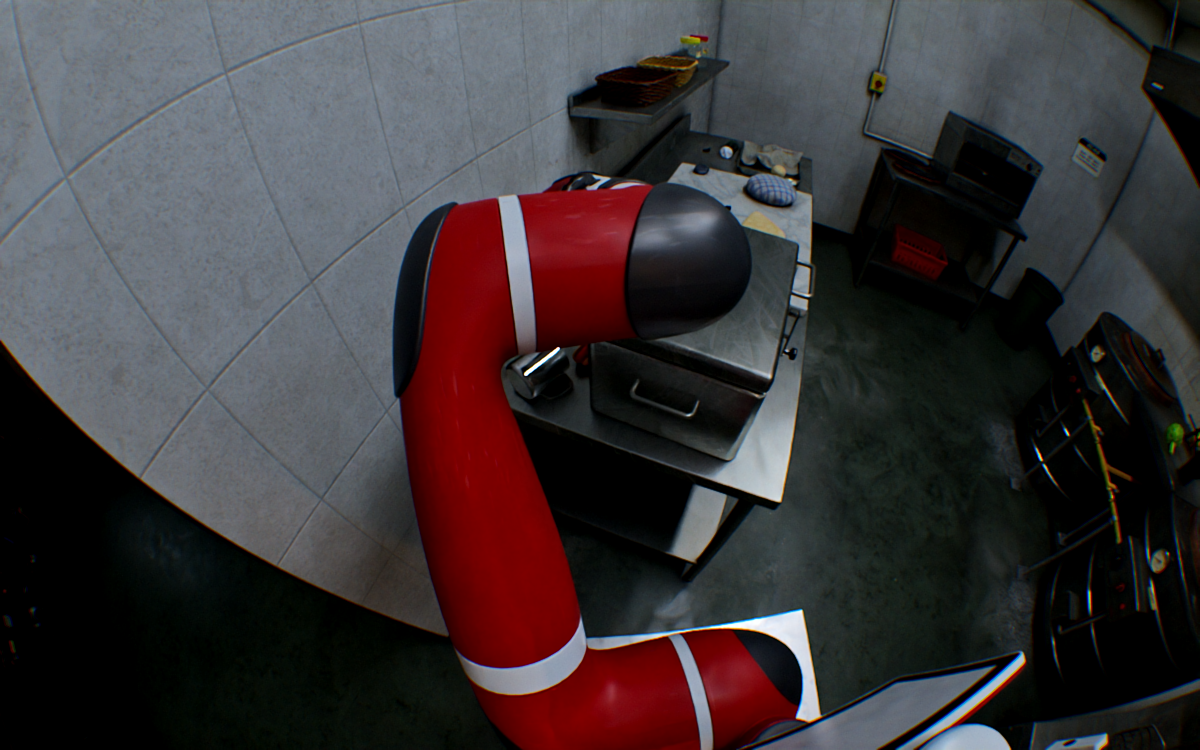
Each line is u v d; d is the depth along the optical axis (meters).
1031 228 1.959
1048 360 2.139
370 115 0.462
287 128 0.357
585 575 1.456
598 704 0.281
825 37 1.893
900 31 1.618
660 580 1.439
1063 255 1.897
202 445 0.367
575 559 1.496
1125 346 0.983
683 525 1.339
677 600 1.388
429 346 0.215
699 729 0.270
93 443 0.219
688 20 1.545
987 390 1.968
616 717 0.277
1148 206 1.001
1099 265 1.602
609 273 0.232
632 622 1.341
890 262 2.365
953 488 1.588
